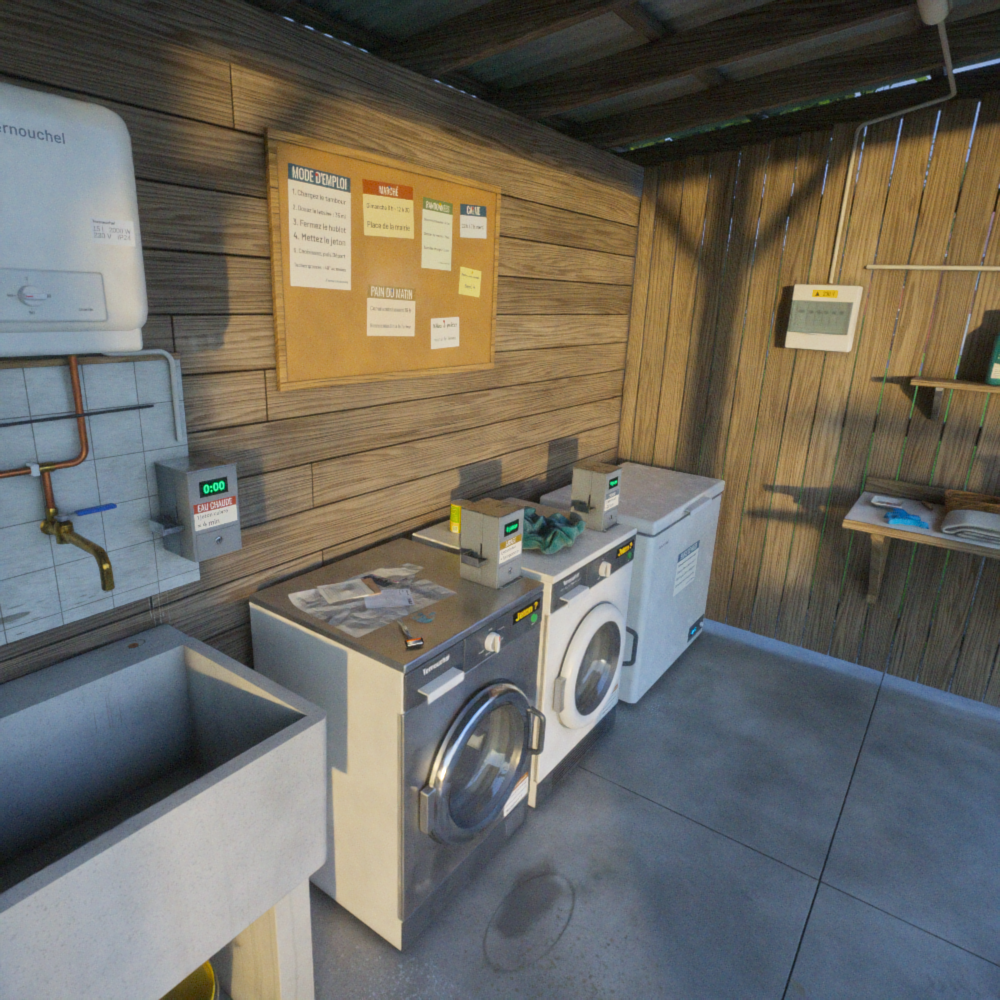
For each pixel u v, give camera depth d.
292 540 1.976
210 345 1.646
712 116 2.715
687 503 2.892
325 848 1.431
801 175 2.917
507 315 2.623
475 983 1.712
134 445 1.534
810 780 2.499
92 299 1.124
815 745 2.700
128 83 1.385
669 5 2.082
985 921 1.952
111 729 1.480
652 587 2.739
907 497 2.928
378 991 1.682
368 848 1.755
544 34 1.870
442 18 2.093
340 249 1.890
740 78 2.741
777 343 3.117
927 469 2.879
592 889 1.999
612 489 2.443
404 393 2.237
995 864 2.156
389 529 2.312
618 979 1.739
